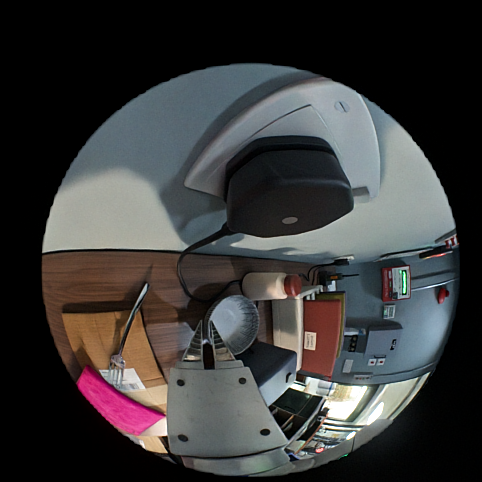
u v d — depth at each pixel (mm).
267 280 230
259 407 55
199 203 79
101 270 97
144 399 83
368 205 73
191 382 69
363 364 726
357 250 294
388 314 643
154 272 160
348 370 823
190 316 191
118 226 72
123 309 117
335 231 149
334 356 220
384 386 1396
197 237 146
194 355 112
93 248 86
